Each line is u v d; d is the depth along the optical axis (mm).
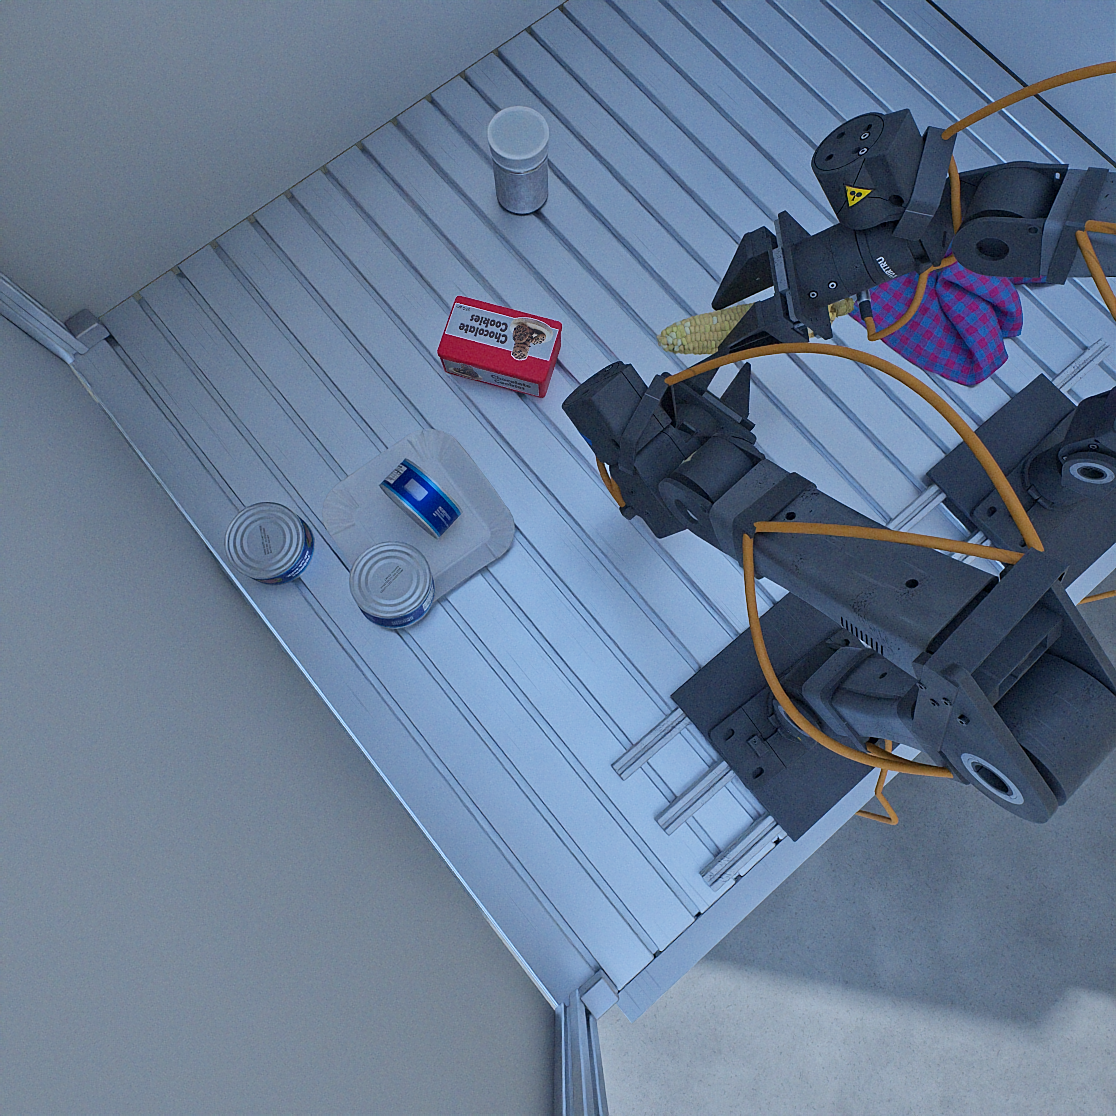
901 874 1568
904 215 594
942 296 906
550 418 904
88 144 757
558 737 836
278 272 943
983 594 424
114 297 920
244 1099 290
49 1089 223
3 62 654
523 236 956
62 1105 223
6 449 548
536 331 875
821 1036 1502
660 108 1010
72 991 255
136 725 425
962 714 402
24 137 712
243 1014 326
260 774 532
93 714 393
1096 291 945
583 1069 589
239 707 591
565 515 891
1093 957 1536
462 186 971
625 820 818
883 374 919
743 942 1538
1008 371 921
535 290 940
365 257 948
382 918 540
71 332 896
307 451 893
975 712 388
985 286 886
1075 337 935
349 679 836
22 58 661
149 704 458
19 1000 235
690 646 847
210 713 531
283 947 394
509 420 903
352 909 505
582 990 757
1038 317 937
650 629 851
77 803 329
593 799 811
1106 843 1584
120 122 761
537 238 956
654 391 577
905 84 1009
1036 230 551
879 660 593
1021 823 1591
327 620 862
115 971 279
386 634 847
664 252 953
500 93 1002
